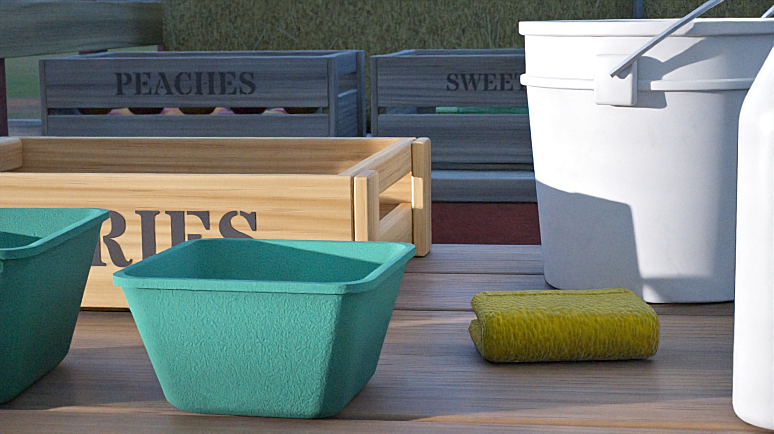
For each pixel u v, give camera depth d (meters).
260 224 0.884
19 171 1.172
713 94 0.890
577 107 0.919
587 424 0.664
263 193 0.881
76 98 2.317
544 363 0.771
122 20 2.901
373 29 2.892
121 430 0.661
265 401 0.666
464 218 2.169
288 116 2.277
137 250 0.899
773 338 0.634
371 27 2.891
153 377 0.752
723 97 0.891
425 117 2.246
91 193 0.899
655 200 0.906
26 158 1.170
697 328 0.858
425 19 2.878
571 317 0.764
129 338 0.850
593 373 0.749
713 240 0.911
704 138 0.895
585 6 2.842
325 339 0.648
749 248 0.638
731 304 0.921
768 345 0.636
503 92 2.222
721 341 0.824
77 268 0.757
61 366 0.778
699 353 0.796
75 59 2.308
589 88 0.906
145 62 2.295
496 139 2.233
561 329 0.762
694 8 2.813
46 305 0.717
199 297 0.653
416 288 0.986
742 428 0.655
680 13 2.822
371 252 0.745
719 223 0.909
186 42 2.944
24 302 0.681
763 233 0.632
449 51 2.539
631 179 0.908
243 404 0.669
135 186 0.894
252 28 2.918
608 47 0.898
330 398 0.661
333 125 2.270
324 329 0.646
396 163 1.029
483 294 0.809
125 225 0.898
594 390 0.716
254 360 0.659
